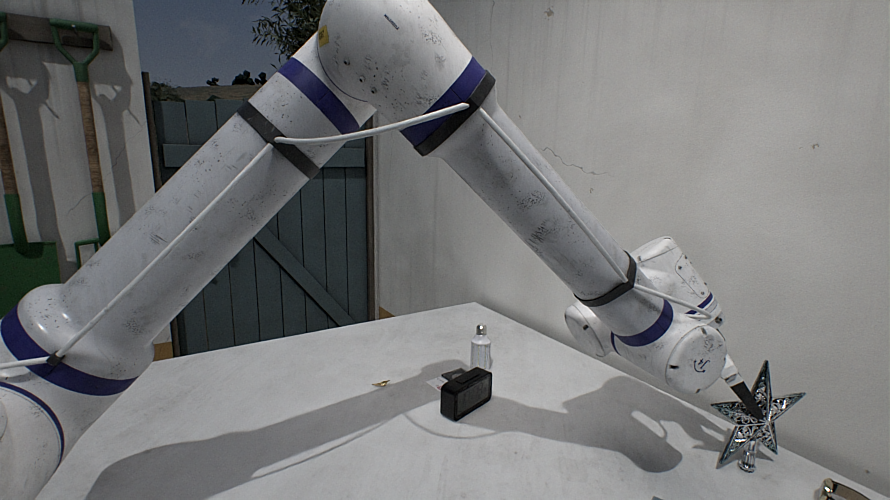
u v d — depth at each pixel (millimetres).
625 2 1144
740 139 960
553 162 1391
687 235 1072
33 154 1679
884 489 825
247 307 2222
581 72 1274
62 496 749
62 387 526
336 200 2354
